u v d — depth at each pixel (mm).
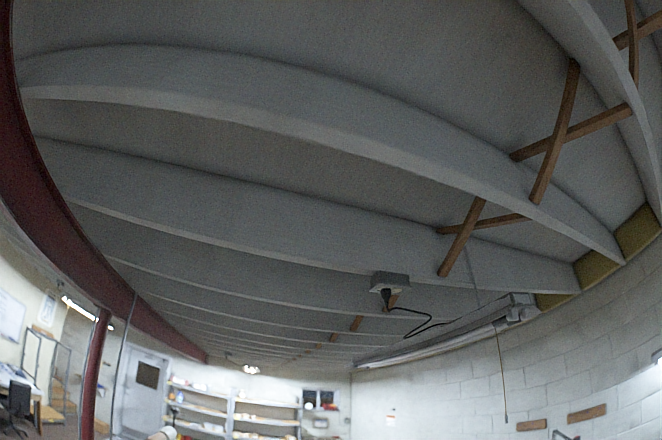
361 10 392
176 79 326
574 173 675
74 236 621
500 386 1580
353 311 1058
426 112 563
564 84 436
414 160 412
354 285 1140
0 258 860
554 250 1123
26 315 1237
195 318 1460
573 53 323
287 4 380
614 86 251
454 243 758
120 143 621
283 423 3200
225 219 664
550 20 265
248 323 1585
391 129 430
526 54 407
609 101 357
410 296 1201
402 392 2865
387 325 1495
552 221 534
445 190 791
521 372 1447
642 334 575
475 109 553
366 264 736
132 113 543
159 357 3471
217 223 648
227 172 747
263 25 413
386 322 1506
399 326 1515
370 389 3667
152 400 2942
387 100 517
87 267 722
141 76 306
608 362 757
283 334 1624
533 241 1040
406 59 473
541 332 1427
